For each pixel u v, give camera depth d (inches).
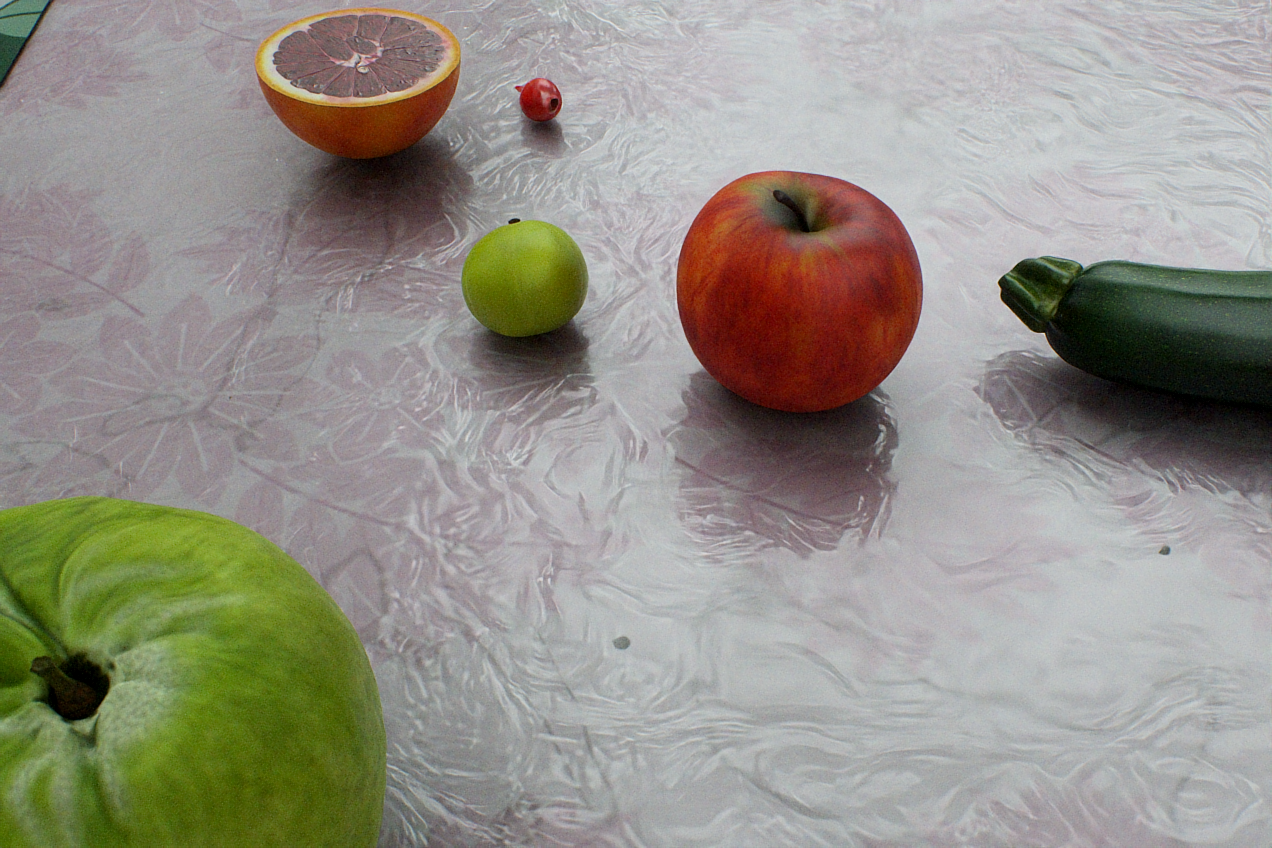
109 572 8.37
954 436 14.73
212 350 15.59
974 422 14.88
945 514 13.94
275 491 14.08
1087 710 12.29
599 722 12.16
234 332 15.81
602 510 13.94
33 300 16.19
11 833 7.54
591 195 17.79
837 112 19.25
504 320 14.99
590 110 19.23
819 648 12.75
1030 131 18.95
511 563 13.44
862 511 13.96
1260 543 13.70
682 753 11.95
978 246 17.10
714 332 13.83
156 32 20.65
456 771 11.80
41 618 8.19
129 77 19.73
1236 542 13.71
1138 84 19.85
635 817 11.51
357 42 17.73
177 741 7.79
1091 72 20.07
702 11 21.25
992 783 11.76
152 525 8.71
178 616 8.33
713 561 13.48
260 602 8.57
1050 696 12.40
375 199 17.69
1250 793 11.71
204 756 7.85
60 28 20.71
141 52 20.23
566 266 14.97
